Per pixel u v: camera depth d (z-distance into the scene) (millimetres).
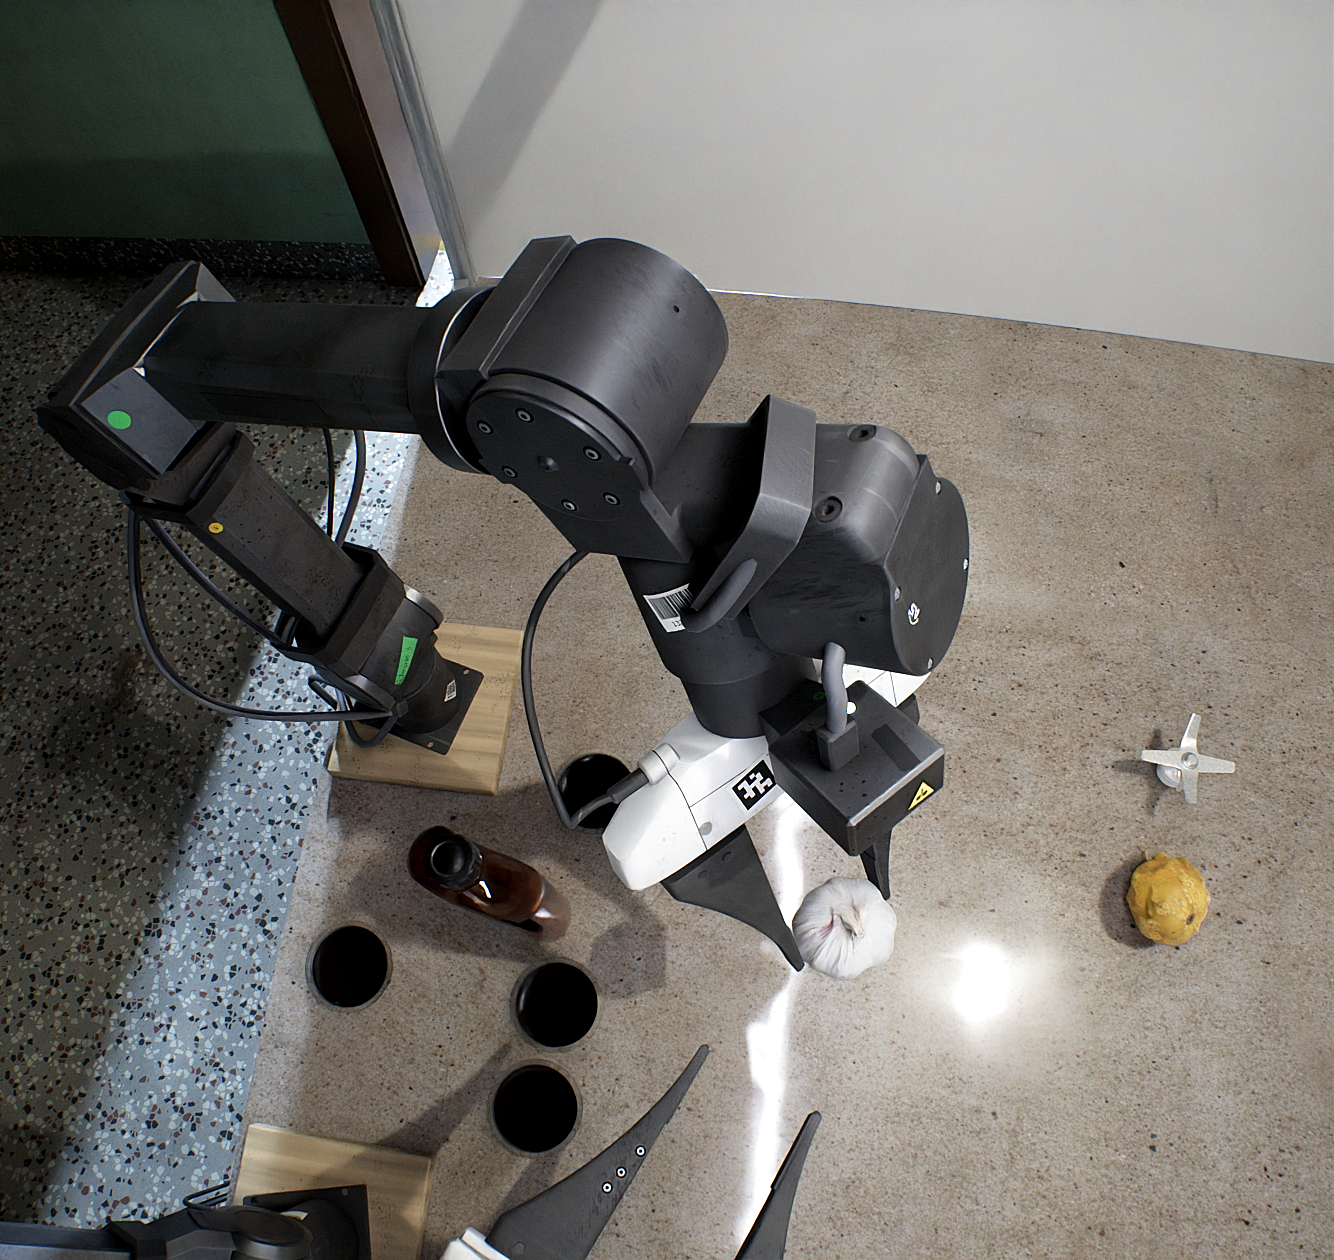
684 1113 647
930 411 890
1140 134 712
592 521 260
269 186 1786
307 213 1850
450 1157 634
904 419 886
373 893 711
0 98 1610
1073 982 680
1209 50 635
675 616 288
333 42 1454
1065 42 649
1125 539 833
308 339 282
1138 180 754
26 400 1920
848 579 239
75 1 1413
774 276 924
